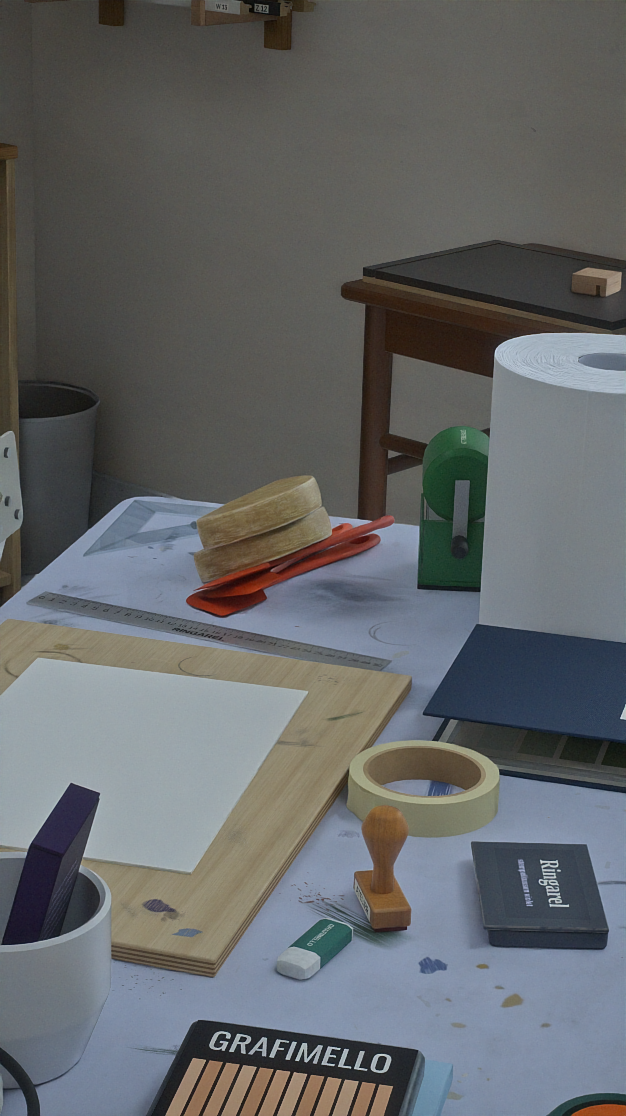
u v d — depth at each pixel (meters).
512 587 1.739
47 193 4.167
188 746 1.539
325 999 1.256
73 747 1.532
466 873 1.405
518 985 1.278
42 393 4.153
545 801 1.507
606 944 1.319
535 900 1.343
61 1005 1.139
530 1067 1.197
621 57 3.253
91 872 1.195
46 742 1.538
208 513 1.874
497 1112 1.156
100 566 1.917
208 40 3.800
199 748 1.537
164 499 2.096
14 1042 1.136
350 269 3.702
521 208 3.437
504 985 1.277
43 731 1.555
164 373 4.065
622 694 1.586
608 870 1.415
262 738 1.556
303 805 1.462
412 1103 1.114
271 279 3.829
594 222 3.352
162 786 1.478
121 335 4.119
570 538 1.695
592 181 3.337
